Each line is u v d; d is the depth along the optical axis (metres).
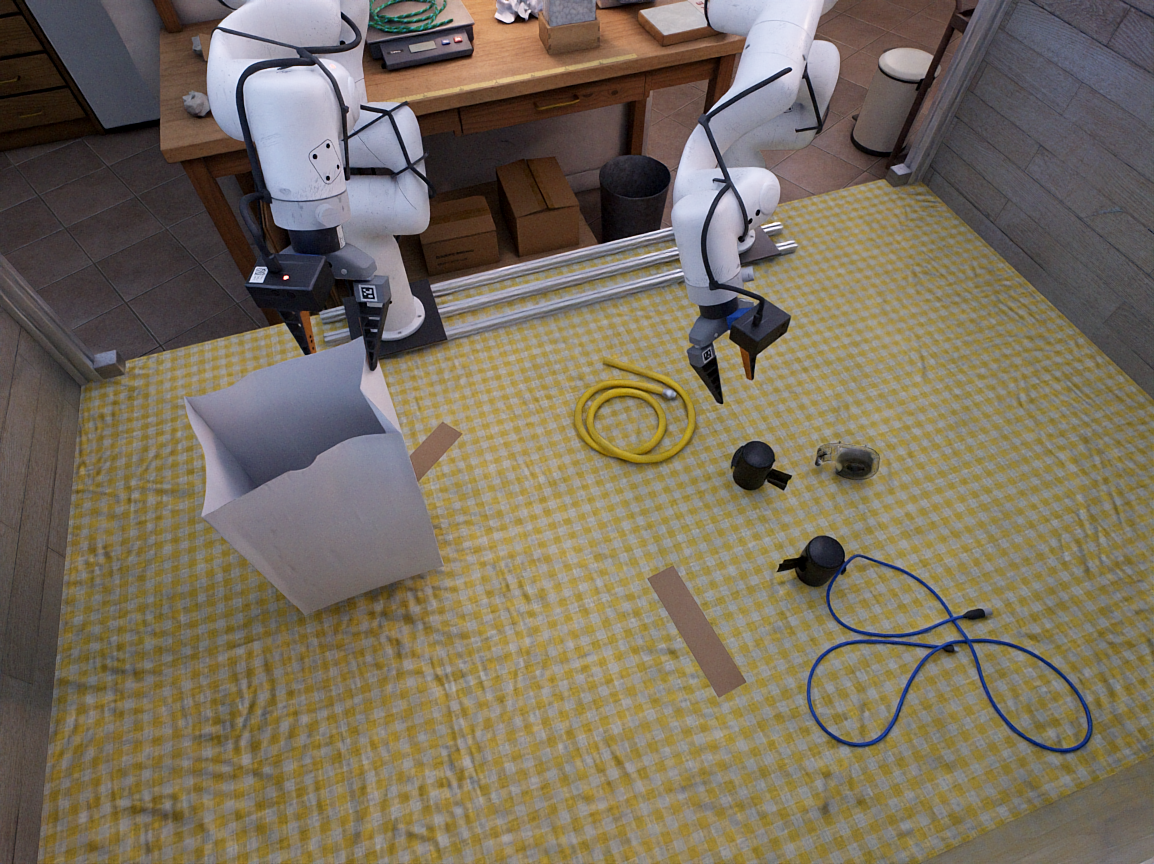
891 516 1.100
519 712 0.931
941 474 1.144
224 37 0.667
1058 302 1.358
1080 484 1.132
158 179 2.971
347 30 0.933
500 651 0.979
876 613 1.007
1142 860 0.485
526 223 2.314
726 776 0.884
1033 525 1.089
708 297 0.874
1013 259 1.429
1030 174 1.339
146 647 0.986
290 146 0.602
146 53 1.979
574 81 1.810
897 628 0.994
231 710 0.935
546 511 1.109
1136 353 1.238
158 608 1.019
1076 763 0.890
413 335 1.300
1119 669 0.958
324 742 0.910
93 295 2.556
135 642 0.990
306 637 0.992
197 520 1.104
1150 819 0.586
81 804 0.870
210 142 1.617
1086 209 1.252
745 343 0.867
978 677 0.953
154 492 1.135
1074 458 1.161
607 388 1.256
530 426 1.207
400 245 2.469
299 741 0.911
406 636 0.992
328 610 1.015
